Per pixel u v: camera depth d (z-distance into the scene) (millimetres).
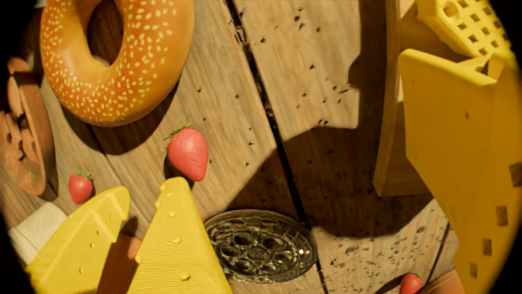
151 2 71
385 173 116
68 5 71
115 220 66
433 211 147
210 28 105
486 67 52
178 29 83
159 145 140
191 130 116
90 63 99
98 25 104
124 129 137
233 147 135
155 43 80
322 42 104
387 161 113
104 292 122
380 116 118
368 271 186
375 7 92
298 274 183
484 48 61
